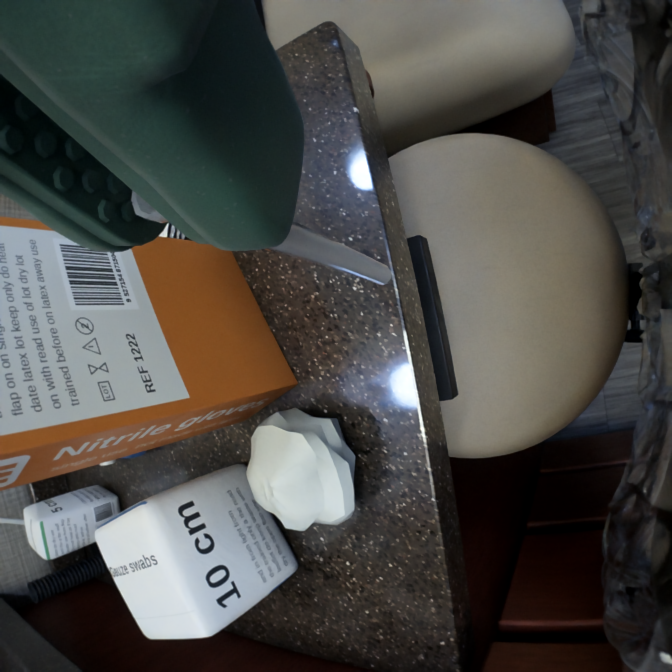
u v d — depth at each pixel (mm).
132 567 245
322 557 298
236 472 309
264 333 300
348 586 288
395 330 262
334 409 286
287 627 321
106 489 441
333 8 570
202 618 222
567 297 392
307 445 238
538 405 411
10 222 178
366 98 289
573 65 791
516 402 422
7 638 298
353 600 286
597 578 299
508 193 415
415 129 577
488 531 492
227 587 245
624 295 370
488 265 430
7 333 153
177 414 207
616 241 371
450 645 249
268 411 315
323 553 297
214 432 346
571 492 492
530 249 408
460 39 454
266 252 309
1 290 159
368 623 281
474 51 454
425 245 360
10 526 438
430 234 460
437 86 493
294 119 54
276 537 300
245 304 302
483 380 439
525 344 415
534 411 414
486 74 472
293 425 260
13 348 152
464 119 562
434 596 254
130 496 424
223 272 302
